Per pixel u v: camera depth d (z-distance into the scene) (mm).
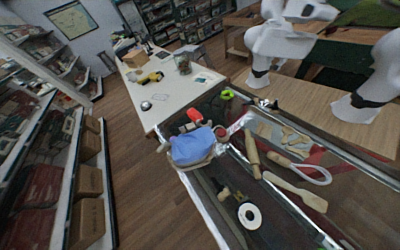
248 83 889
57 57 2864
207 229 1000
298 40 329
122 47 1541
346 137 515
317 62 1068
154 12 3869
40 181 959
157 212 1176
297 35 305
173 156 346
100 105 2936
